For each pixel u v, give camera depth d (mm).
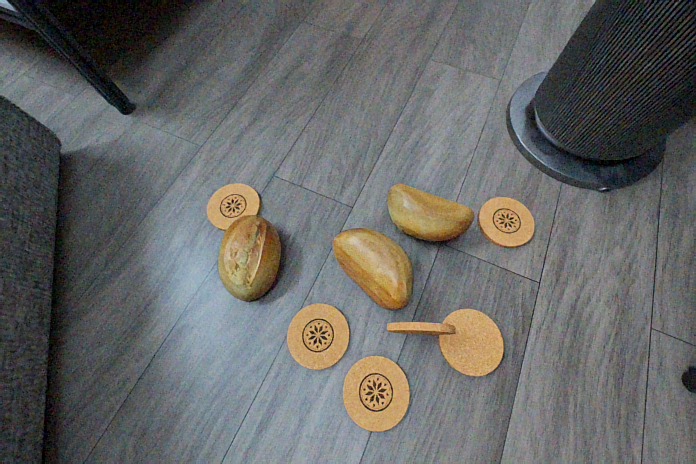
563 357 474
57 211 587
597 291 514
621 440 430
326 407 451
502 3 823
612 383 459
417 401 453
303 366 473
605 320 495
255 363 476
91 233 568
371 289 460
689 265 529
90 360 481
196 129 663
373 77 719
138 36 788
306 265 538
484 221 556
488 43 761
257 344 487
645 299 507
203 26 800
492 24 789
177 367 475
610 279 521
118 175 618
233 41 775
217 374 470
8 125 509
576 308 503
